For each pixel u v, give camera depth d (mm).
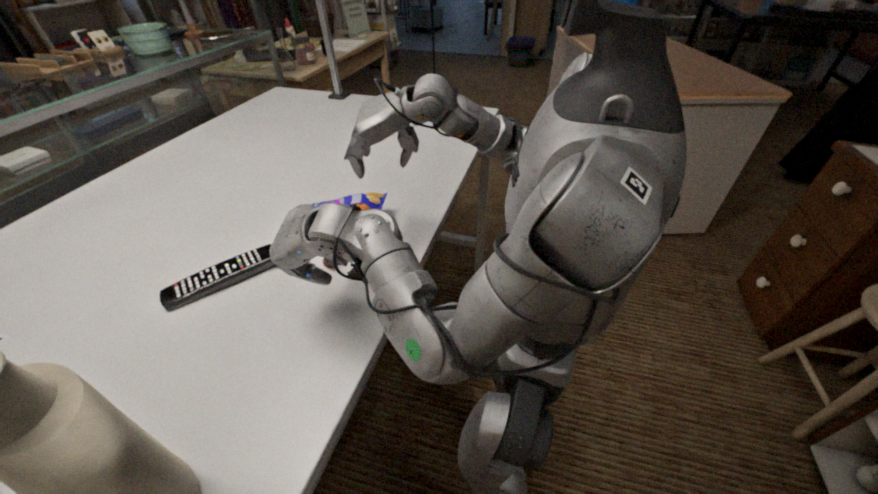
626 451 1126
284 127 1089
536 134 307
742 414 1209
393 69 4271
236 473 391
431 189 823
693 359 1369
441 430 1178
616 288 241
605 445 1140
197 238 694
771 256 1380
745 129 1536
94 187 837
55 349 507
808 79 3765
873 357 1174
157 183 849
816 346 1218
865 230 1000
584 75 300
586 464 1099
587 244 215
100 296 583
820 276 1130
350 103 1238
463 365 293
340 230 373
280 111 1187
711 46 4021
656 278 1691
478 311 270
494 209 2112
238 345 514
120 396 455
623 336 1449
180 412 441
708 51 3898
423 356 318
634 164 235
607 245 213
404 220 735
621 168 226
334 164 913
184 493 334
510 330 263
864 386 981
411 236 697
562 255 228
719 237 1916
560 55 2509
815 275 1151
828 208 1145
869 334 1212
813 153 2181
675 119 263
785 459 1102
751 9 2748
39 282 606
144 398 454
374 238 371
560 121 283
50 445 232
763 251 1434
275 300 577
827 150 2209
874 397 1246
